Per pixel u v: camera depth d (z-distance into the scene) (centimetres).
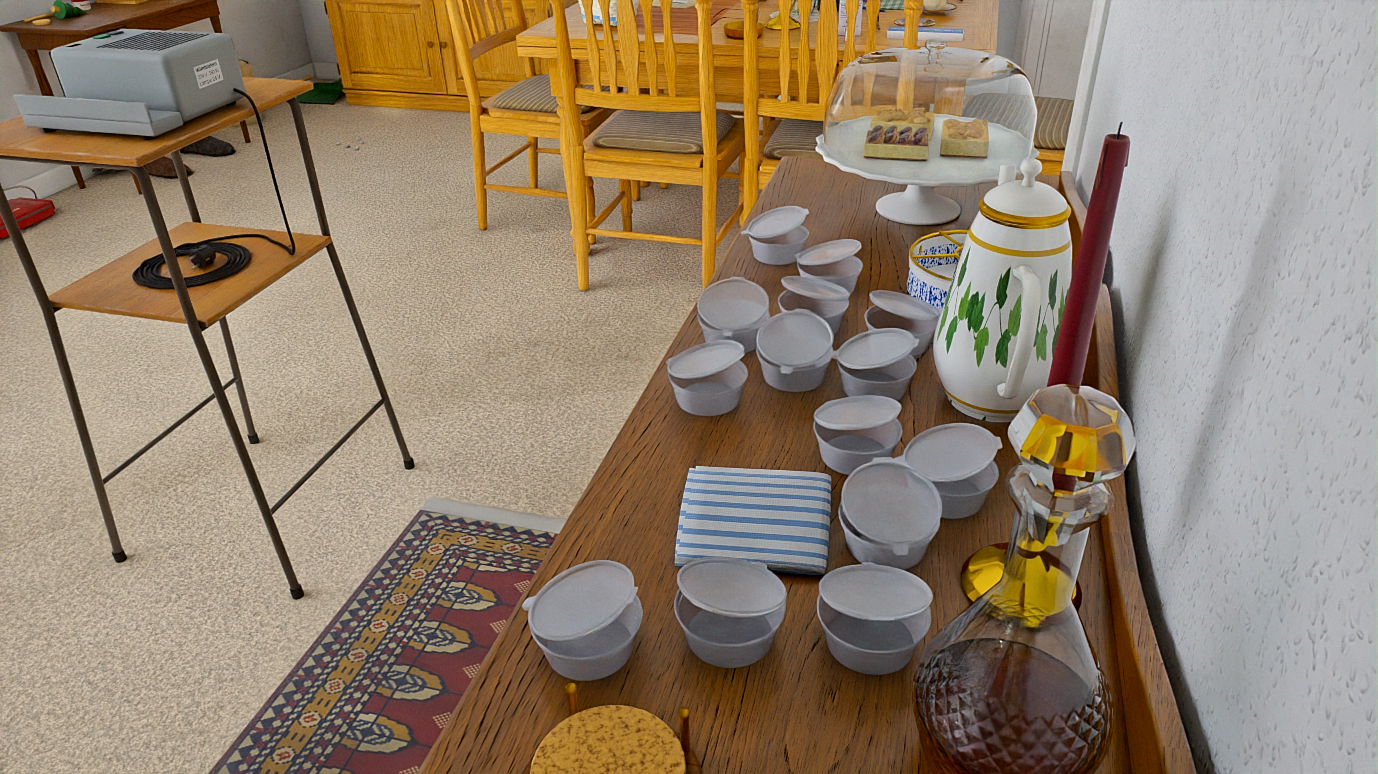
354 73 490.3
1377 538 38.7
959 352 89.6
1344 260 45.4
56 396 263.1
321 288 317.0
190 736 167.2
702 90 266.8
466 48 320.4
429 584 197.0
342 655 181.3
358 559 204.8
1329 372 45.4
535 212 369.8
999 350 87.2
